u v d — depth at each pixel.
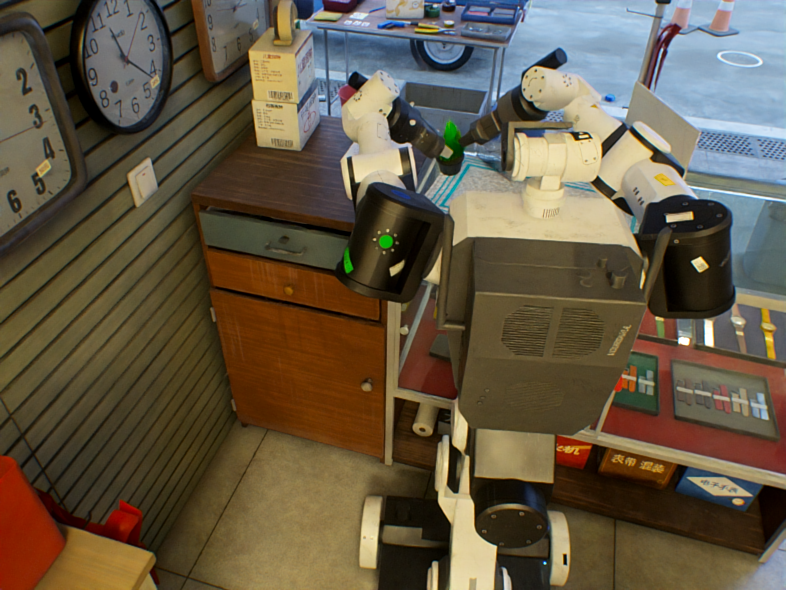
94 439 1.480
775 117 4.303
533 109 1.291
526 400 0.865
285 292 1.698
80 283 1.342
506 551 1.723
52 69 1.077
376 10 3.634
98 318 1.408
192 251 1.741
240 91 1.826
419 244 0.896
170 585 1.821
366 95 1.298
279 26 1.625
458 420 1.098
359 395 1.923
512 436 0.983
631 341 0.757
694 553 1.919
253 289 1.767
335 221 1.545
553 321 0.750
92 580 1.031
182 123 1.575
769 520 1.895
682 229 0.839
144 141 1.454
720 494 1.955
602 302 0.728
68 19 1.170
